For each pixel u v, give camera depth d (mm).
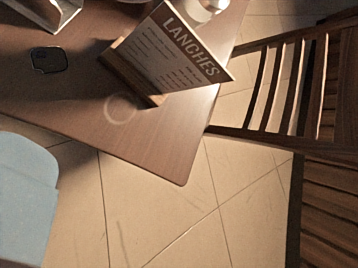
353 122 521
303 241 1432
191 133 383
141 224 1034
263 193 1498
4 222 80
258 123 1612
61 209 887
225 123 1433
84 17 318
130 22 356
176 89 301
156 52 254
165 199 1115
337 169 1486
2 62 262
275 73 736
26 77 270
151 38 238
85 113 295
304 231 1474
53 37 292
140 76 325
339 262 1292
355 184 1393
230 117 1469
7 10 274
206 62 216
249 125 684
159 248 1063
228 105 1480
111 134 308
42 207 94
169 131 359
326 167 1532
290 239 1507
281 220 1537
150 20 214
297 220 1526
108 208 971
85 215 925
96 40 321
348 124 523
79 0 295
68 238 888
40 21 286
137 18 365
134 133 326
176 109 375
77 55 303
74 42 304
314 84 631
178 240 1119
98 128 301
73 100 290
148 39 242
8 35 269
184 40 208
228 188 1345
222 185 1325
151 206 1071
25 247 81
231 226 1307
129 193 1025
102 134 302
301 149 537
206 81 242
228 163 1383
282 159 1676
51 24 280
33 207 91
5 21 271
